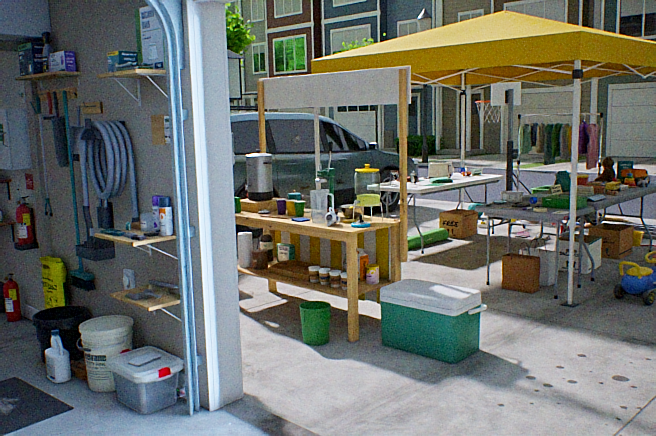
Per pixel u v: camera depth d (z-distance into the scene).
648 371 3.843
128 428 3.299
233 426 3.292
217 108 3.333
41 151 4.593
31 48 4.200
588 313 4.960
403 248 4.681
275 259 5.660
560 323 4.753
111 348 3.710
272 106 5.555
